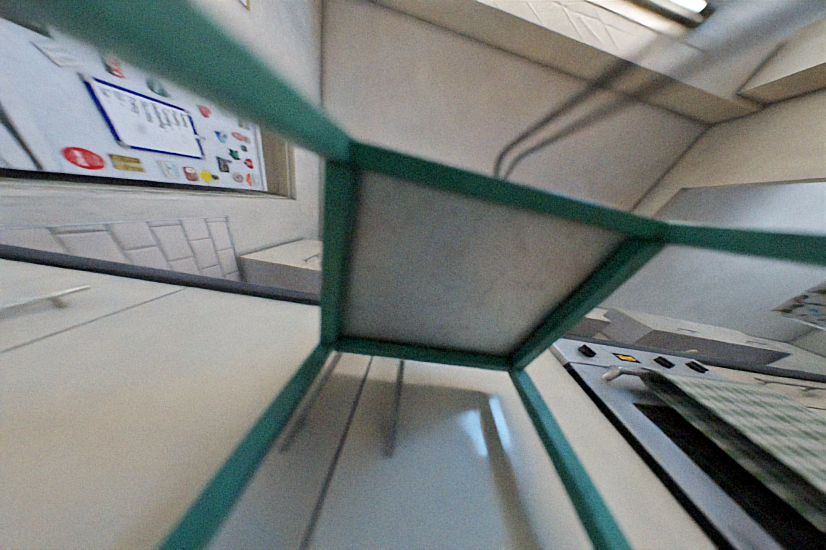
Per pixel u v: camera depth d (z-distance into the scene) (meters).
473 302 0.277
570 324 0.272
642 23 1.010
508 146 0.163
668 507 0.255
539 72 1.266
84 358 0.268
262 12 0.825
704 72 1.118
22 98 0.462
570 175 1.618
